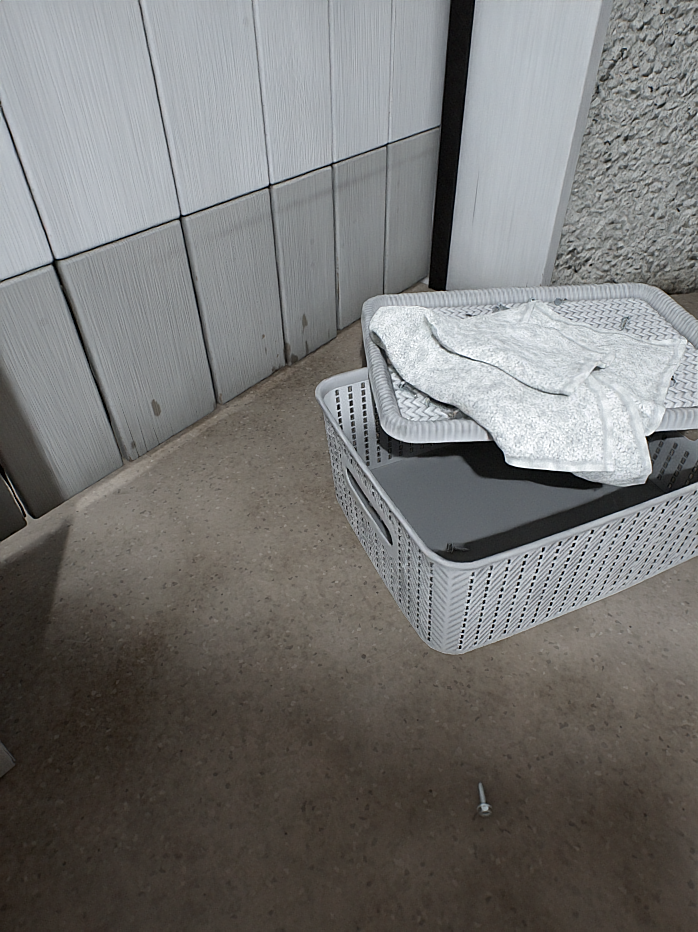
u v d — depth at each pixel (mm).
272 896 394
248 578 595
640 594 572
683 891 392
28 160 484
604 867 403
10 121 464
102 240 562
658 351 620
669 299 694
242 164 655
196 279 672
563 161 847
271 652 531
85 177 526
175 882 401
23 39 448
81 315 577
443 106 901
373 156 826
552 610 533
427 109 880
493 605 483
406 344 580
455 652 518
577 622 550
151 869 407
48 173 500
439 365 568
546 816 427
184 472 718
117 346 623
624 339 635
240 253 705
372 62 750
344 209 823
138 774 454
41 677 517
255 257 727
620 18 771
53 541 637
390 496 677
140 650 535
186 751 467
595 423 501
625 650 527
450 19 830
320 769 455
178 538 637
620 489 677
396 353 575
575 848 412
